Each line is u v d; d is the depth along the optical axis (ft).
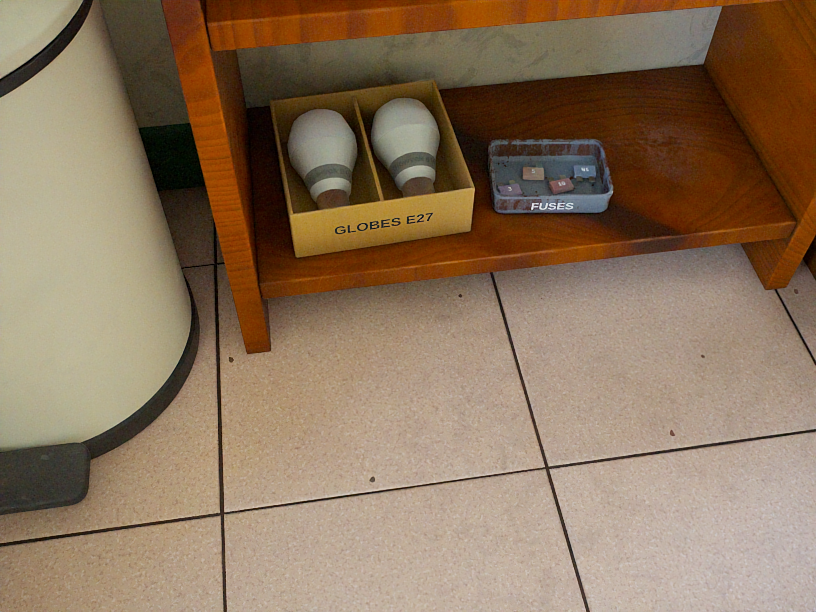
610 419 2.375
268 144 2.623
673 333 2.556
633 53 2.817
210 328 2.563
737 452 2.313
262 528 2.176
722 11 2.706
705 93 2.779
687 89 2.792
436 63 2.729
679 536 2.166
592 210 2.430
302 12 1.686
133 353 2.150
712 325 2.575
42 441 2.165
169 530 2.173
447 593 2.075
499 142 2.522
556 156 2.565
